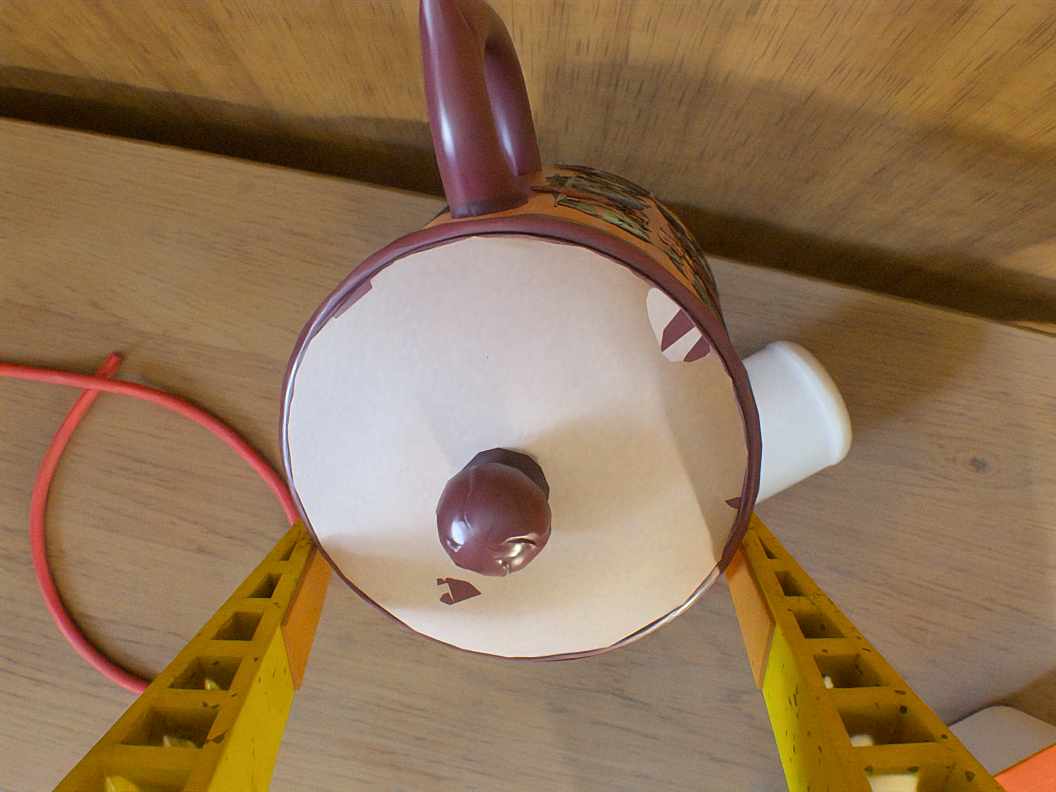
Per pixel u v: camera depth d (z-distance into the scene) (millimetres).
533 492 118
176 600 448
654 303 124
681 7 302
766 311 465
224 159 475
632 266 124
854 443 457
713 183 460
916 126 346
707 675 444
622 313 123
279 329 464
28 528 452
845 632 125
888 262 519
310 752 439
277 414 459
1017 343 463
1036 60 277
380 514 138
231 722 109
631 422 126
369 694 443
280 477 455
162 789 103
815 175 419
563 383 124
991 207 404
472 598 142
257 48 409
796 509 453
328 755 439
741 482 133
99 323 464
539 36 345
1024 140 333
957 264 493
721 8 297
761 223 504
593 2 311
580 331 123
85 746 439
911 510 453
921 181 396
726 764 439
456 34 127
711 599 448
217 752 103
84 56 457
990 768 375
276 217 471
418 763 439
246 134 540
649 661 445
